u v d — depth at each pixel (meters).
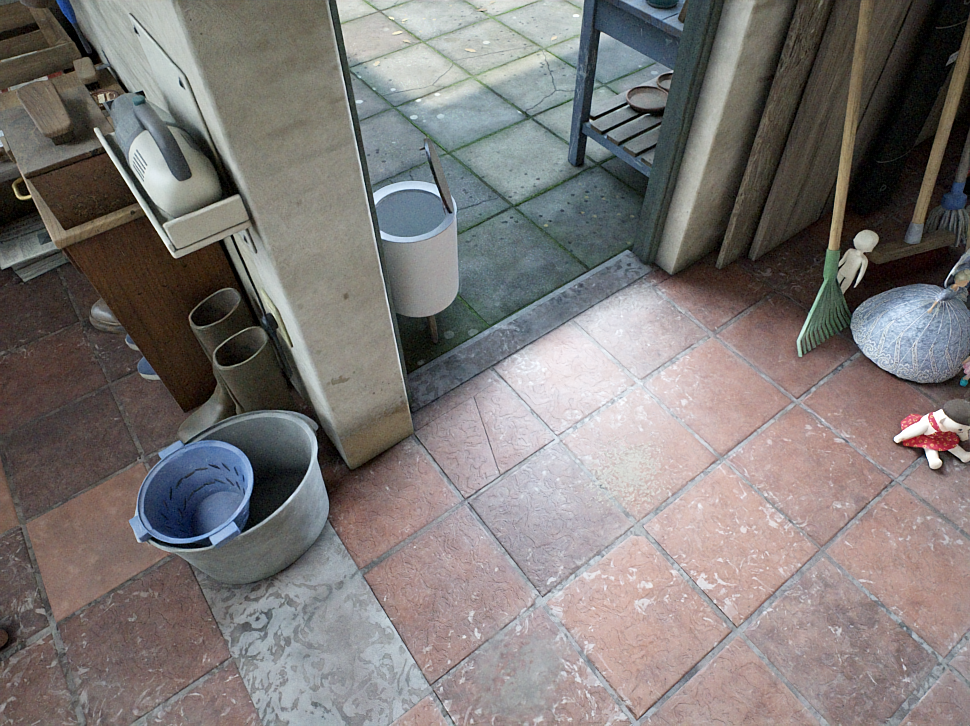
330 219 1.045
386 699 1.280
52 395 1.752
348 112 0.938
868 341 1.758
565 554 1.454
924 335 1.663
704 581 1.411
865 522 1.490
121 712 1.272
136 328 1.447
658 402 1.707
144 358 1.662
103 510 1.539
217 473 1.360
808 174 1.875
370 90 2.697
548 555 1.453
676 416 1.679
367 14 3.130
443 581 1.421
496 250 2.078
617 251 2.067
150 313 1.443
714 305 1.914
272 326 1.287
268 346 1.374
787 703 1.262
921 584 1.400
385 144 2.453
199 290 1.482
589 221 2.159
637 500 1.533
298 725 1.254
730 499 1.530
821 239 2.086
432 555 1.458
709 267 2.013
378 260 1.175
